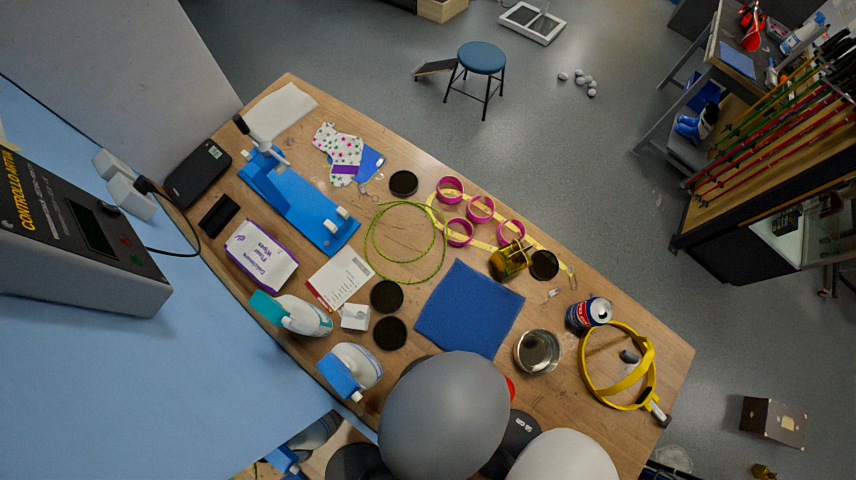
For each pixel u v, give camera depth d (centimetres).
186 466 17.4
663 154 178.8
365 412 56.4
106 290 22.0
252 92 214.7
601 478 29.1
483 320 68.2
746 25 118.4
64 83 47.2
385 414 36.0
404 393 35.4
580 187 184.0
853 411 124.2
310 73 220.2
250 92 214.8
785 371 138.0
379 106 205.8
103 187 46.1
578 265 73.1
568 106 209.1
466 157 190.5
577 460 31.6
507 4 259.9
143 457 15.1
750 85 107.3
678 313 154.8
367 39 235.0
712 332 149.8
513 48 232.3
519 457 38.0
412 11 249.7
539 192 182.2
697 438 128.5
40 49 40.0
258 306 43.5
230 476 19.9
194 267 58.2
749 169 124.9
